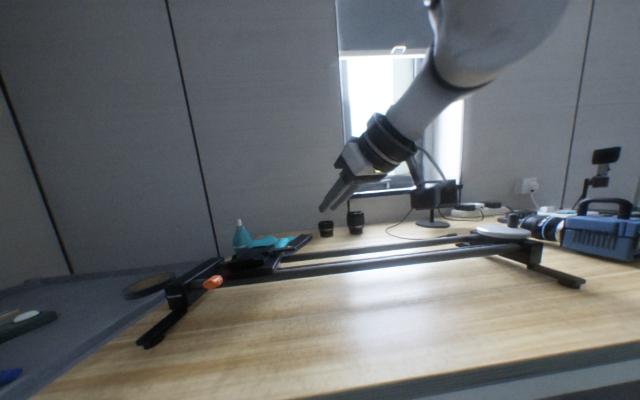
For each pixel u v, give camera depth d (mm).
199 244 699
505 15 79
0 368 244
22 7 532
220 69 605
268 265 232
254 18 588
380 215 745
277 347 166
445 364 137
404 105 126
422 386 131
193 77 602
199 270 252
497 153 744
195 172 653
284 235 652
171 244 690
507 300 203
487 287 231
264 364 150
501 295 213
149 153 629
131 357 169
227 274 219
